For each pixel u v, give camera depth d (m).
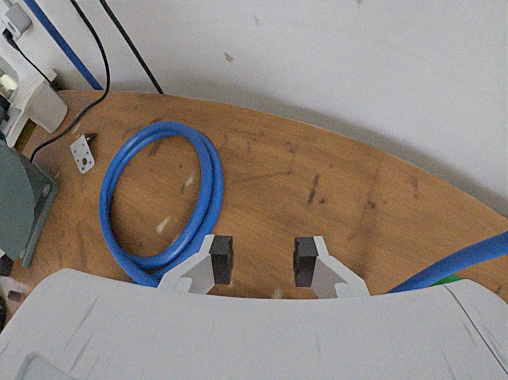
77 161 0.296
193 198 0.228
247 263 0.190
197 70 0.333
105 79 0.491
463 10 0.070
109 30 0.313
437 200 0.151
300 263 0.092
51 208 0.306
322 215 0.185
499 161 0.124
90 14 0.283
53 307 0.059
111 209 0.258
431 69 0.132
